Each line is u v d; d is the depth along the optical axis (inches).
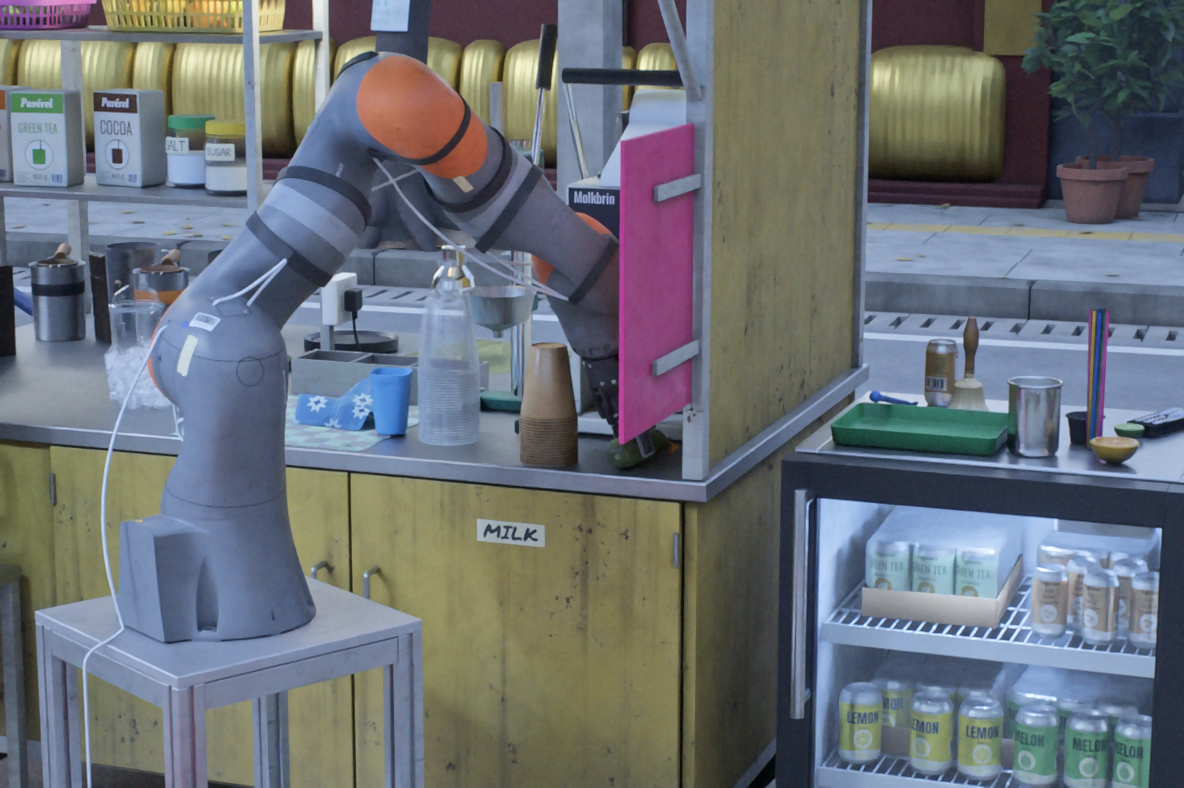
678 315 128.55
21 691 151.15
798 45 147.85
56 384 160.43
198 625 121.26
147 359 121.02
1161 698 127.37
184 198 157.95
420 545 139.81
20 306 189.59
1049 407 131.44
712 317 134.35
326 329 166.72
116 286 178.41
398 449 140.93
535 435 136.35
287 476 142.10
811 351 156.31
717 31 131.43
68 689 126.37
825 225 157.51
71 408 152.52
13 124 163.66
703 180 129.67
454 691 140.84
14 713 150.94
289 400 155.01
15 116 163.51
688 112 129.24
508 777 140.65
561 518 136.27
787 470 132.40
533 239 128.00
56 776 126.69
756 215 141.50
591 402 147.40
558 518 136.33
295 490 142.08
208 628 121.34
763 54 140.50
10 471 149.81
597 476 134.81
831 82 156.36
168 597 120.29
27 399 155.36
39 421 148.52
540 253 128.37
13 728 151.19
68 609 126.33
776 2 142.39
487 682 139.95
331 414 146.82
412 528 139.79
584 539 136.01
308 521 142.17
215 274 122.69
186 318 120.06
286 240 121.20
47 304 176.29
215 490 120.44
